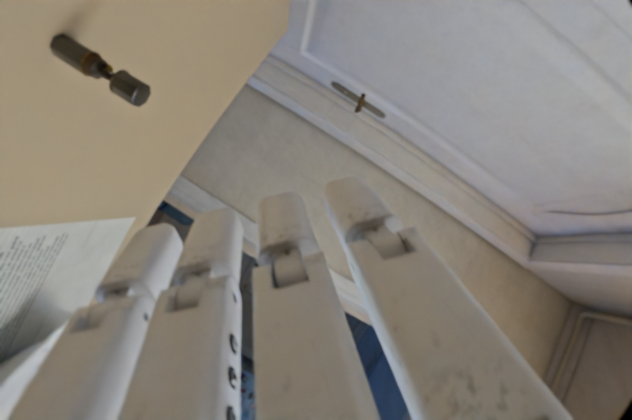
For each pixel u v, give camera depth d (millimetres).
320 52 946
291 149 1176
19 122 196
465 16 566
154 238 76
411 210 1218
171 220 2659
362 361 2790
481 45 605
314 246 64
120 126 314
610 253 845
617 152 616
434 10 595
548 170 815
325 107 1116
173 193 1083
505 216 1164
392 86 909
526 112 689
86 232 360
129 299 55
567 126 645
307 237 63
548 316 1260
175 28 300
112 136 310
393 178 1226
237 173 1130
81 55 185
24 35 166
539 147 761
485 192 1135
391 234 59
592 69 505
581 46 477
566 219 957
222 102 545
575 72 529
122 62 260
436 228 1225
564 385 1159
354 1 689
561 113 626
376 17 700
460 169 1100
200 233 73
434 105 877
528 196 986
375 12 687
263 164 1151
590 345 1167
